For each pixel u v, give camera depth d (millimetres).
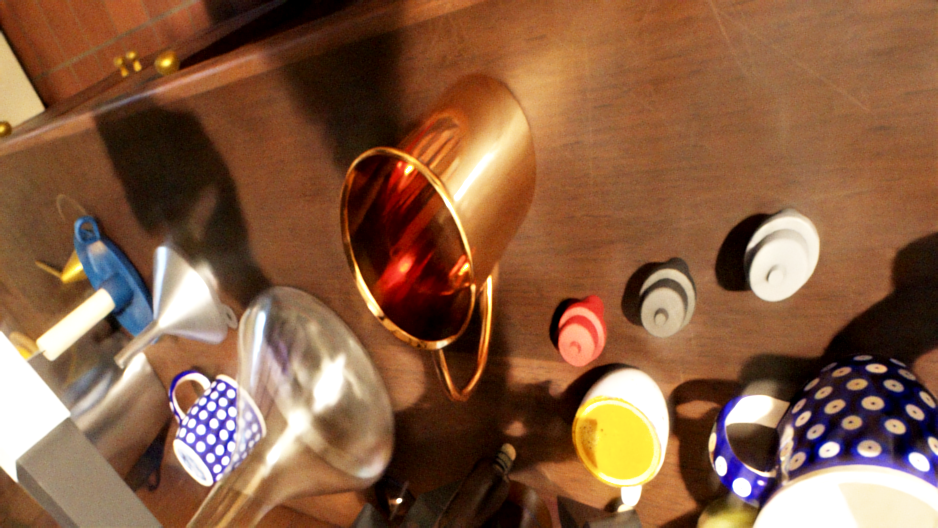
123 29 1595
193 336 584
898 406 234
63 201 614
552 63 271
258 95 379
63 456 179
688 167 268
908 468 215
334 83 342
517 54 277
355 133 356
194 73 402
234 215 472
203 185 469
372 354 490
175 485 965
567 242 325
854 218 246
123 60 1117
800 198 252
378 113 338
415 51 303
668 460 387
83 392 694
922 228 235
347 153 369
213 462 639
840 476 223
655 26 241
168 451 970
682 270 276
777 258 238
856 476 219
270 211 445
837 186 242
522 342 391
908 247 242
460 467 527
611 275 323
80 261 650
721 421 277
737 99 241
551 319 365
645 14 240
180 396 785
